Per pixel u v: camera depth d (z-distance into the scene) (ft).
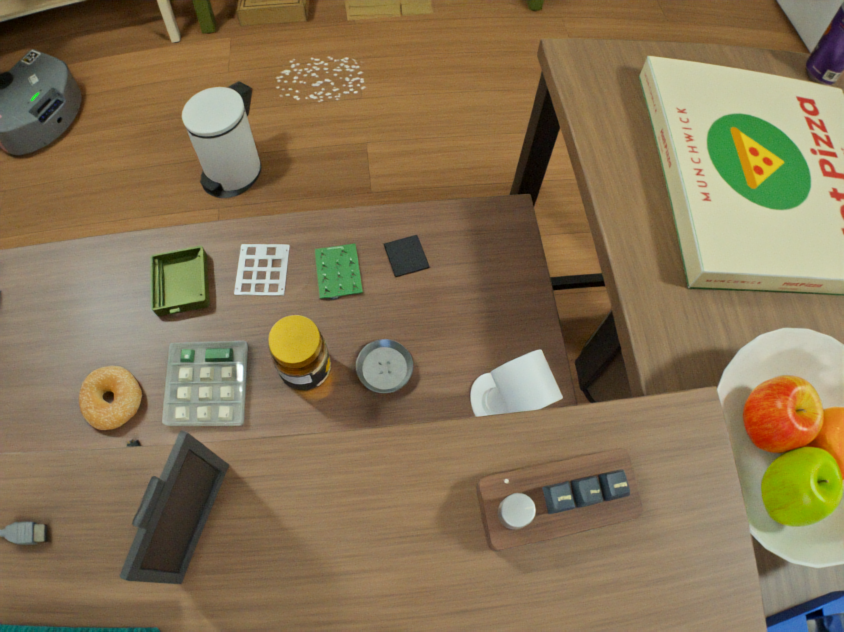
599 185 2.389
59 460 1.338
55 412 2.512
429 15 7.051
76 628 1.147
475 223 2.921
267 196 5.943
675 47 2.752
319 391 2.581
